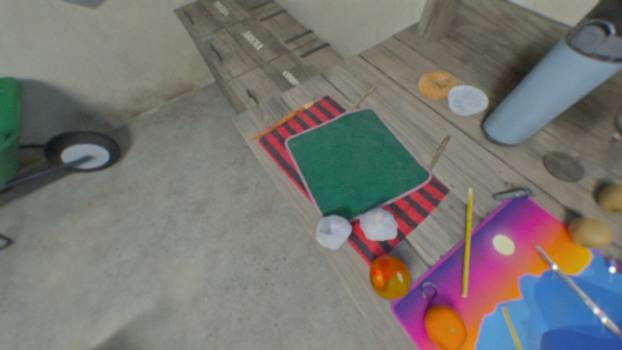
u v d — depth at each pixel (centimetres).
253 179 143.3
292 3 127.3
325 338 101.3
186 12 116.2
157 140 164.1
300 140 49.0
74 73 137.1
